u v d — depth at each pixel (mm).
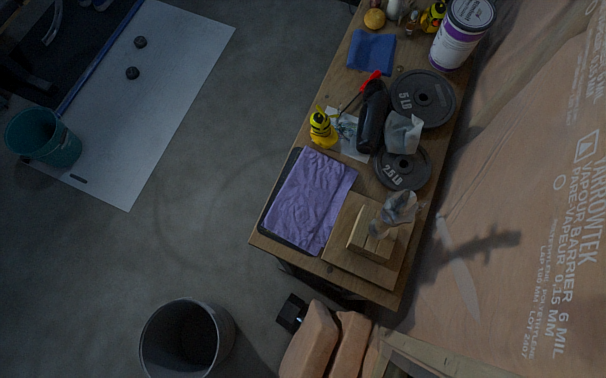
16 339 1523
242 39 2060
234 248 1647
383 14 1078
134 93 1940
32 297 1582
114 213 1711
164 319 1314
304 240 869
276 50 2030
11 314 1558
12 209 1724
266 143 1829
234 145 1827
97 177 1773
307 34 2066
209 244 1655
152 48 2043
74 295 1583
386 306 821
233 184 1755
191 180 1765
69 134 1714
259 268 1615
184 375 1295
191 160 1802
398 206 548
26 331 1533
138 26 2100
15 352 1505
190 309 1499
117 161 1802
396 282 839
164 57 2020
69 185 1763
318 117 881
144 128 1865
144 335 1195
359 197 893
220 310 1420
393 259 840
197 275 1607
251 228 1679
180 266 1622
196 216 1702
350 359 1098
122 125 1873
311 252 862
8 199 1742
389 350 934
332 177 924
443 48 964
